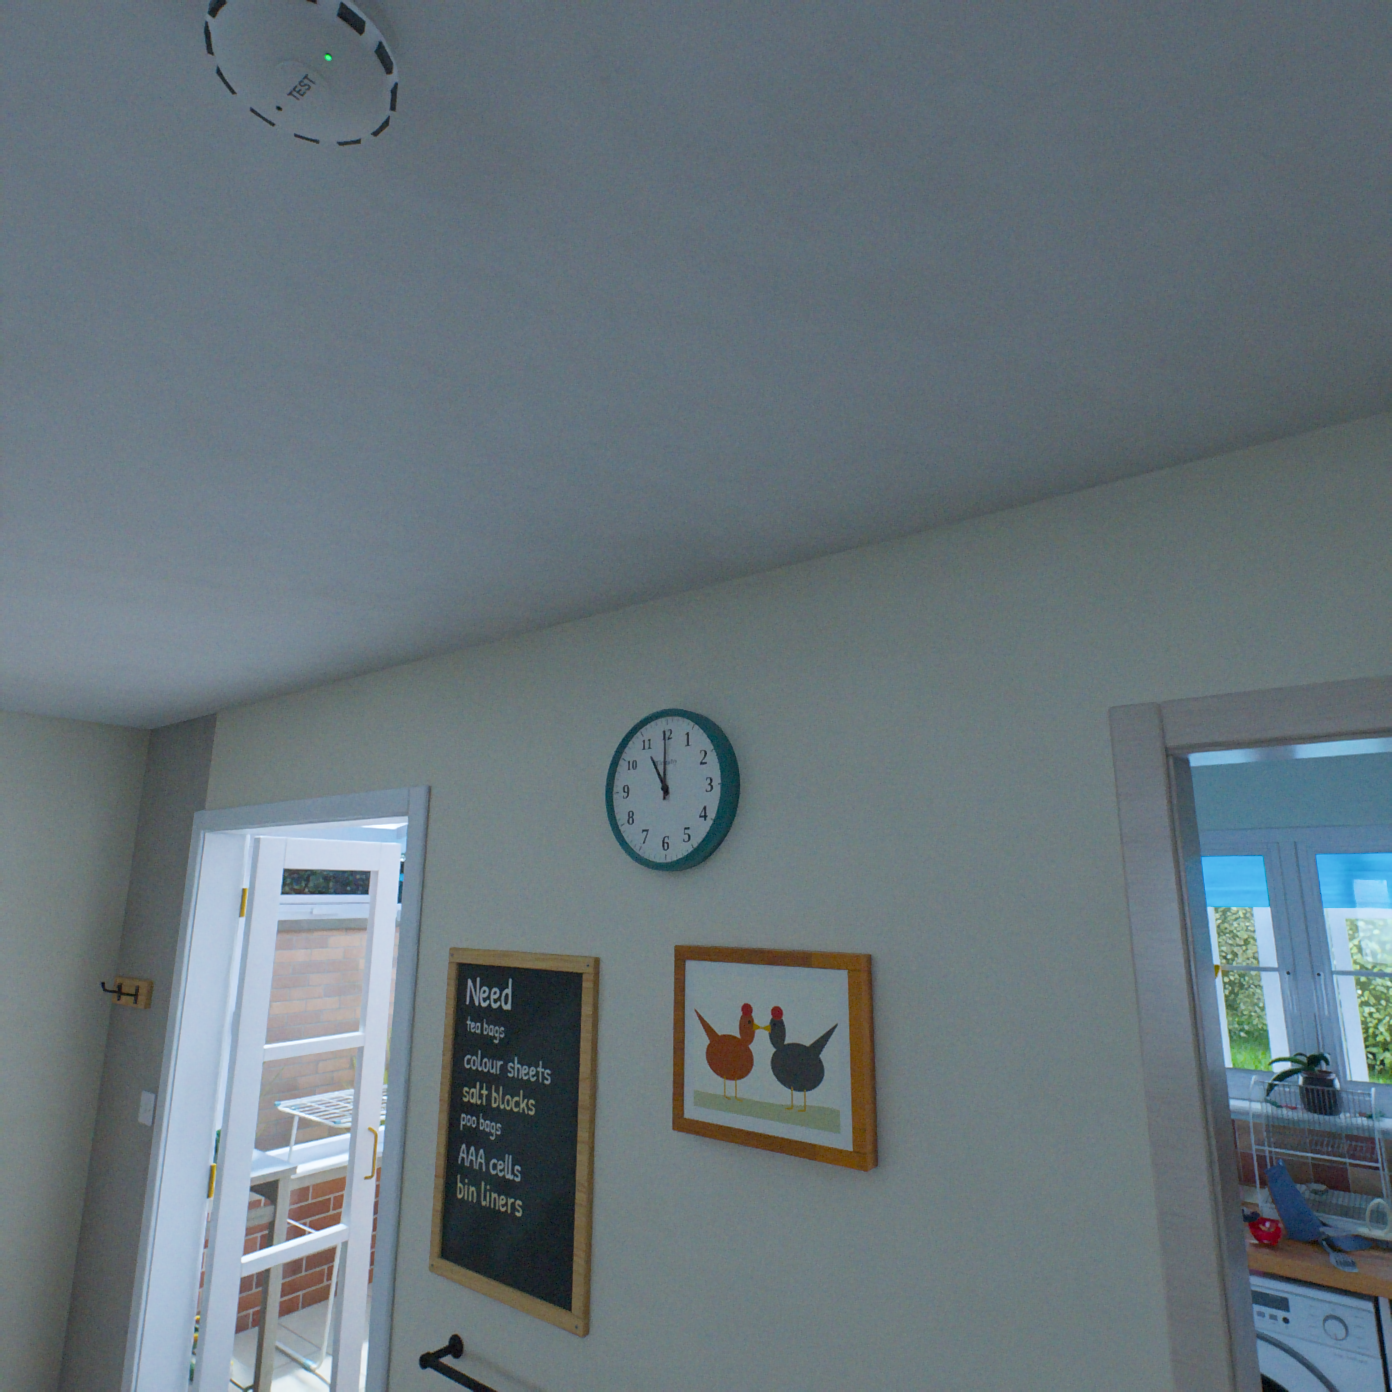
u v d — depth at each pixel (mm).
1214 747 1038
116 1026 2769
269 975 2669
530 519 1294
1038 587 1204
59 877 2755
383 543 1386
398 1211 1780
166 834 2790
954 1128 1145
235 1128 2533
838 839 1323
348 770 2197
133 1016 2706
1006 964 1141
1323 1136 2779
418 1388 1663
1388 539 971
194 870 2591
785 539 1363
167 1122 2445
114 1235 2530
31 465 1133
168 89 598
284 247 746
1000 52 569
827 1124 1220
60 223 719
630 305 819
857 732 1336
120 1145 2607
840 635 1385
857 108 611
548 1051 1599
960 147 643
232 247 746
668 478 1163
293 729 2405
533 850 1730
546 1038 1608
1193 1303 944
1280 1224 2525
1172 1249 964
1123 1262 1003
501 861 1783
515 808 1785
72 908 2771
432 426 1035
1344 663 976
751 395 968
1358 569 983
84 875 2808
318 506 1253
